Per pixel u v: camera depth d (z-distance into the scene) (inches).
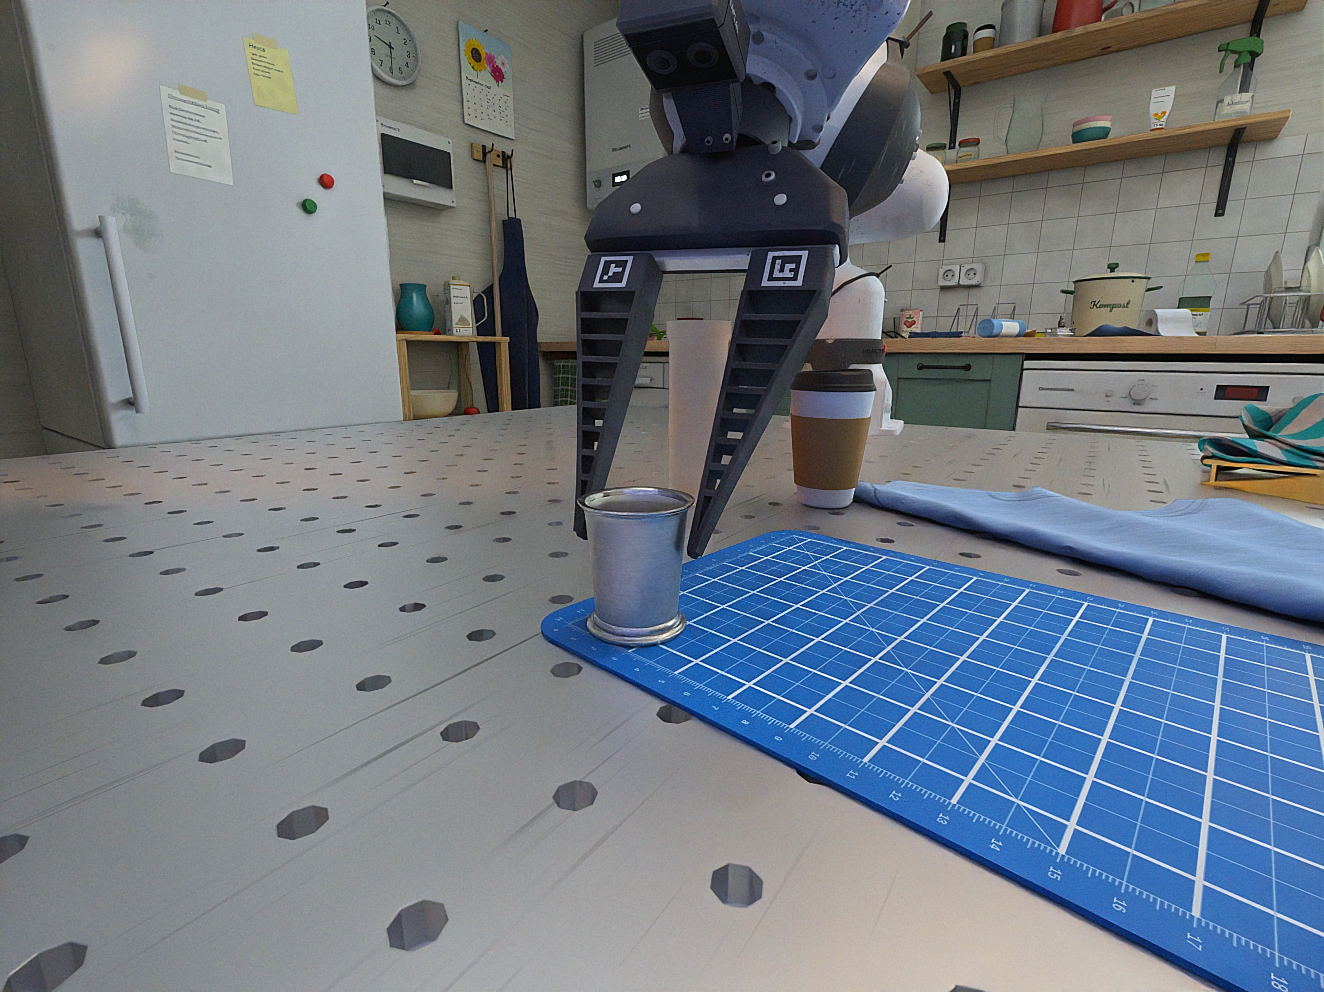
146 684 9.10
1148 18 66.51
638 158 102.93
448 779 7.11
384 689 9.00
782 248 11.03
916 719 8.16
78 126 42.05
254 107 49.86
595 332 12.64
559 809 6.65
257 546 15.52
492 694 8.88
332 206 55.59
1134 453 30.51
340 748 7.66
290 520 17.90
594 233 12.43
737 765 7.37
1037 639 10.46
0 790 6.91
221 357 50.49
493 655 10.01
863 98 15.52
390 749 7.64
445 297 86.24
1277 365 54.24
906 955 5.06
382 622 11.21
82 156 42.41
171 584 12.98
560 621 11.08
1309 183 66.52
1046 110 79.10
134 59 43.80
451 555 14.90
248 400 52.48
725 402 10.68
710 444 10.47
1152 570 13.16
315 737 7.87
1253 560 13.02
